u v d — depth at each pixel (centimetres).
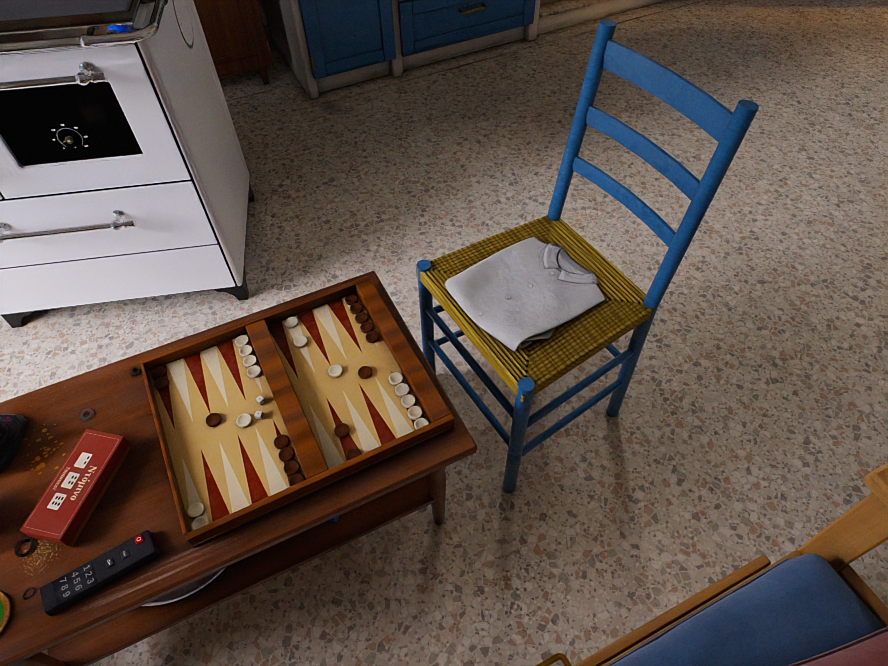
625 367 143.0
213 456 108.5
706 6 303.0
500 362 117.0
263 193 219.7
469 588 135.1
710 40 282.2
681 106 104.7
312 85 252.2
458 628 130.1
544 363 116.9
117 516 102.8
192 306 187.1
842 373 168.4
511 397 165.3
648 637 107.7
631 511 145.3
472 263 133.8
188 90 149.9
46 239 155.3
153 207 152.6
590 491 148.5
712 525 142.9
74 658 113.2
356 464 104.7
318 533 126.9
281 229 207.8
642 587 134.7
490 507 146.4
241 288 184.4
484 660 126.3
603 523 143.6
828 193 214.9
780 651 88.9
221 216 165.0
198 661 127.0
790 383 166.7
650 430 158.5
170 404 115.3
